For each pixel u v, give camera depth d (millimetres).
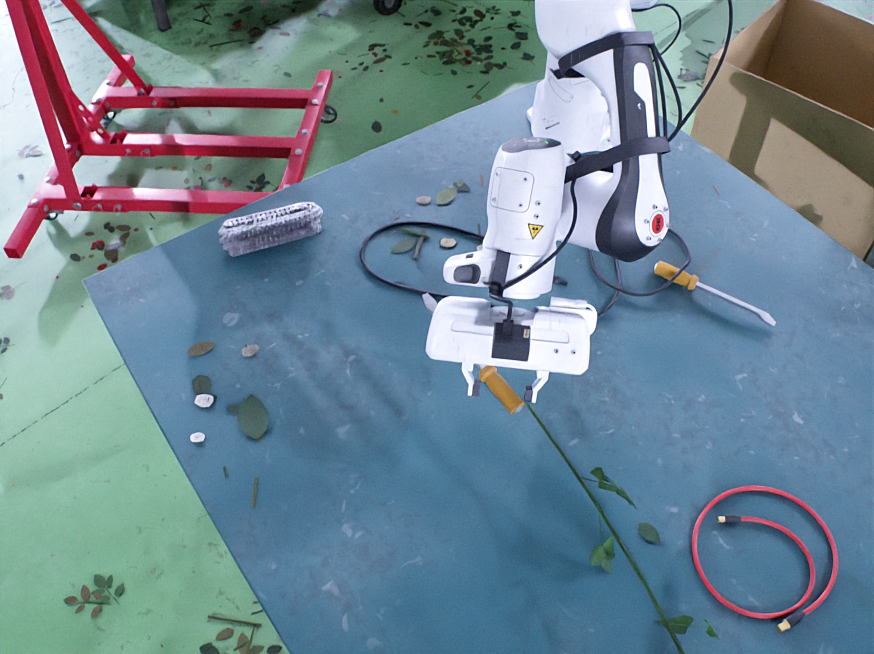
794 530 976
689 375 1134
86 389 2092
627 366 1147
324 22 3265
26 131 2847
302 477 1043
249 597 1726
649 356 1158
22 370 2136
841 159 1974
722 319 1199
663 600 925
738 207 1359
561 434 1077
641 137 866
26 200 2593
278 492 1029
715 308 1214
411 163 1445
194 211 2394
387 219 1351
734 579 938
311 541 985
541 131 1464
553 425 1086
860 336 1173
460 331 968
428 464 1052
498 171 902
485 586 944
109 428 2013
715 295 1212
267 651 1647
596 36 851
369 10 3320
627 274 1262
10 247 2267
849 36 2272
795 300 1221
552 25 877
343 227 1341
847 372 1130
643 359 1154
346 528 996
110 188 2417
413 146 1476
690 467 1039
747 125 2114
